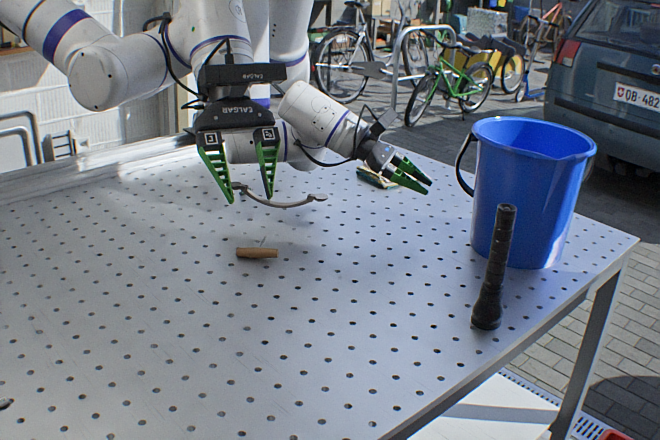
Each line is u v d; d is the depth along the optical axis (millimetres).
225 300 1101
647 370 2186
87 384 858
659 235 3352
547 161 1125
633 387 2094
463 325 1054
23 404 798
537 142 1358
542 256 1234
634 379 2144
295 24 1637
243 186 883
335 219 1440
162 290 1119
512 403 1709
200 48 897
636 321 2515
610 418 1946
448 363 954
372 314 1094
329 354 969
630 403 2012
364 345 994
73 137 2742
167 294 1107
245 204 1497
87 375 877
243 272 1197
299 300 1113
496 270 1003
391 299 1128
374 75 5864
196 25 905
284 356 963
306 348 981
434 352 981
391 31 8774
